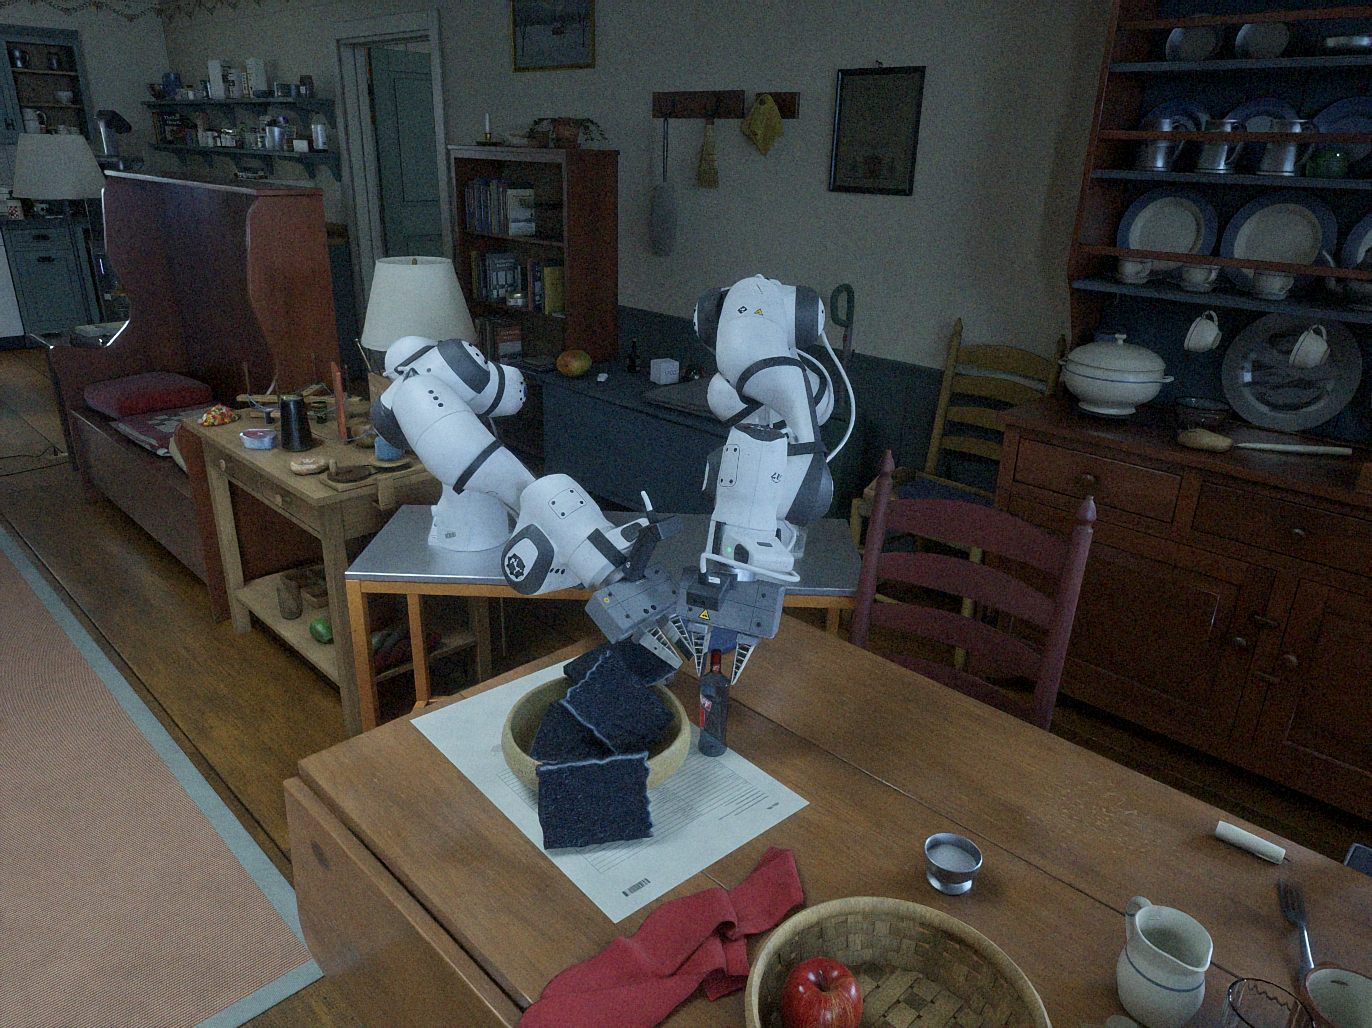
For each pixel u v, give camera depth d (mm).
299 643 2699
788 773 1255
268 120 6337
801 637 1607
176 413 3704
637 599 1293
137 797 2290
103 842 2143
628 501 3848
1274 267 2257
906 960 954
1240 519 2249
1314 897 1071
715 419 3492
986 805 1205
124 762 2415
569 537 1317
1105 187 2585
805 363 3668
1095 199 2561
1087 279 2625
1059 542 1565
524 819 1155
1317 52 2298
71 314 6971
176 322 4130
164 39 7413
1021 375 3054
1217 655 2371
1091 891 1068
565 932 992
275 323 2987
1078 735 2657
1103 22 2632
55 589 3320
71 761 2413
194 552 3181
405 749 1280
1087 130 2731
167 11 7255
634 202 4128
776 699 1422
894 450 3471
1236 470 2206
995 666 2832
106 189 3809
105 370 3986
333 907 1202
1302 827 2316
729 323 1422
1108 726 2703
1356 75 2255
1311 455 2308
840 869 1090
